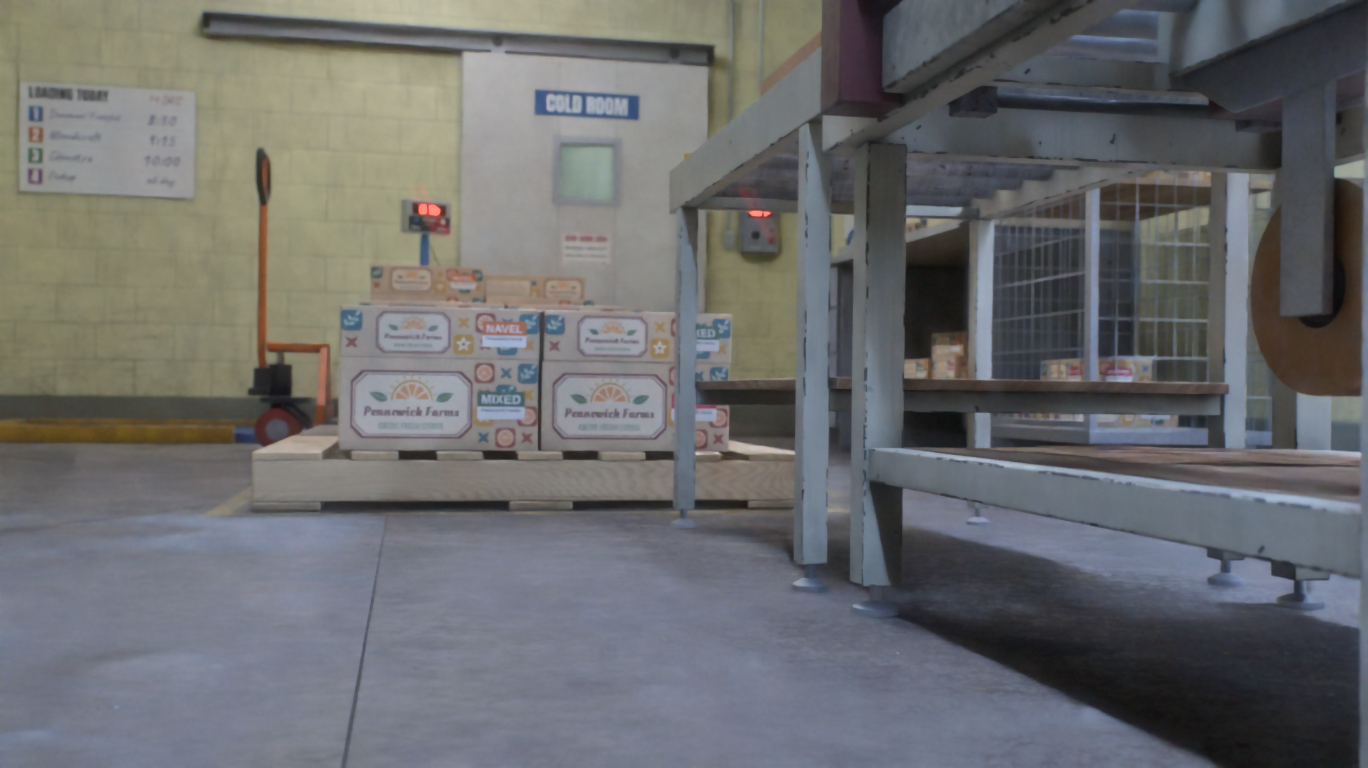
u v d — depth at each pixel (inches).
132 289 299.26
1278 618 64.73
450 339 118.56
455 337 118.64
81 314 297.17
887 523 63.56
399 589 70.10
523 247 311.77
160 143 300.12
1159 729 42.64
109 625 58.79
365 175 309.24
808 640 57.01
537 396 119.96
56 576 73.67
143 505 117.88
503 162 310.95
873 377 63.45
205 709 43.66
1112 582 76.38
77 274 297.05
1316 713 45.23
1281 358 51.17
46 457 194.13
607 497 119.09
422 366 118.01
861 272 64.06
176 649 53.55
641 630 58.87
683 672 50.16
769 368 328.01
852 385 65.12
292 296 305.96
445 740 40.07
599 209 315.32
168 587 70.01
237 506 117.64
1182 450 60.46
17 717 42.47
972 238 109.75
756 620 61.85
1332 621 64.13
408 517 109.50
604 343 121.20
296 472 113.87
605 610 64.13
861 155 64.31
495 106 310.65
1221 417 75.99
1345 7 46.25
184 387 301.30
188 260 301.60
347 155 308.47
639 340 121.84
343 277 308.19
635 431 121.80
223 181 303.15
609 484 119.13
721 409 123.40
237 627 58.56
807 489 70.97
